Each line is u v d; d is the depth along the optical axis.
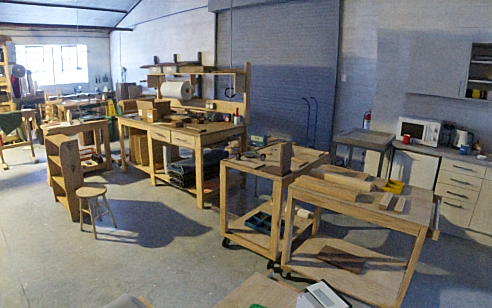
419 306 1.684
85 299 1.751
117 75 10.206
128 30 8.828
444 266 2.073
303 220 2.633
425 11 2.648
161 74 4.088
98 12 8.404
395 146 2.724
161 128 3.397
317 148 5.408
